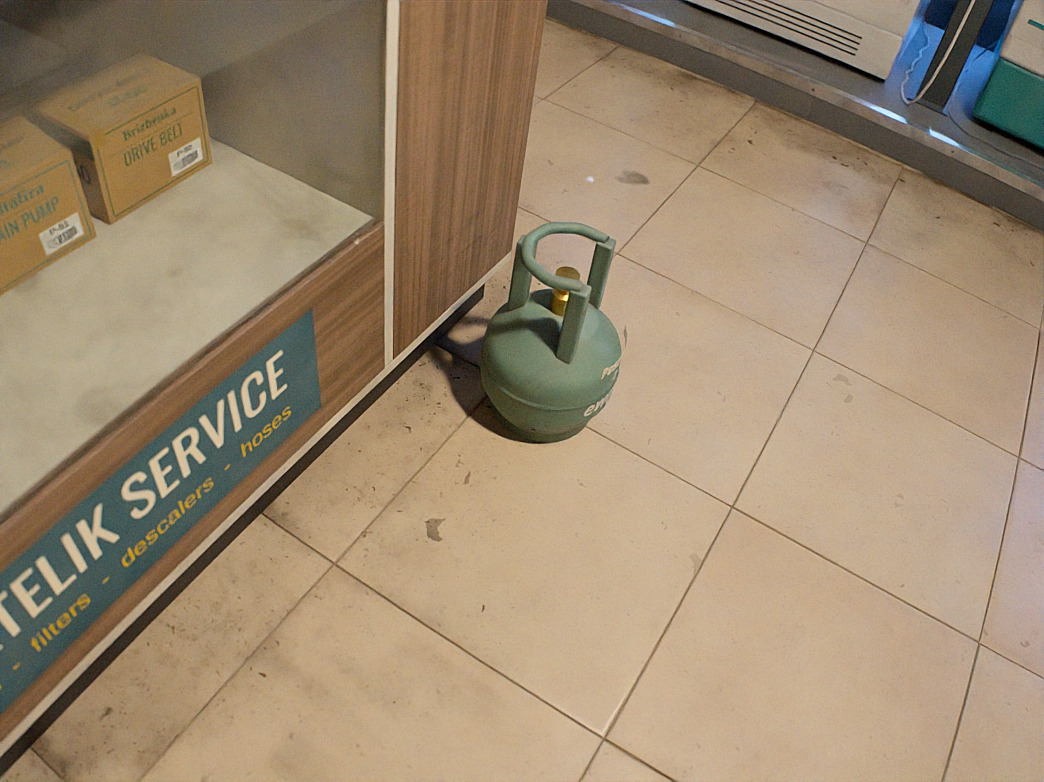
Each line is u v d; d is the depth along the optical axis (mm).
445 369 1301
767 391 1359
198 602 992
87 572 760
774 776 935
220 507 930
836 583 1127
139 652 937
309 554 1058
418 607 1030
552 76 1987
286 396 945
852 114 1940
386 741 912
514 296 1135
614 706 974
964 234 1773
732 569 1123
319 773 878
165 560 876
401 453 1183
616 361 1159
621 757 933
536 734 940
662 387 1334
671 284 1509
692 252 1582
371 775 884
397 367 1249
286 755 886
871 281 1601
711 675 1015
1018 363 1499
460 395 1270
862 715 998
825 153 1917
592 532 1136
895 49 1919
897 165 1934
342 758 893
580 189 1674
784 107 2026
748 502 1202
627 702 979
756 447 1275
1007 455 1334
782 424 1314
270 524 1079
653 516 1166
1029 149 1911
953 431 1354
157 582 881
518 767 912
